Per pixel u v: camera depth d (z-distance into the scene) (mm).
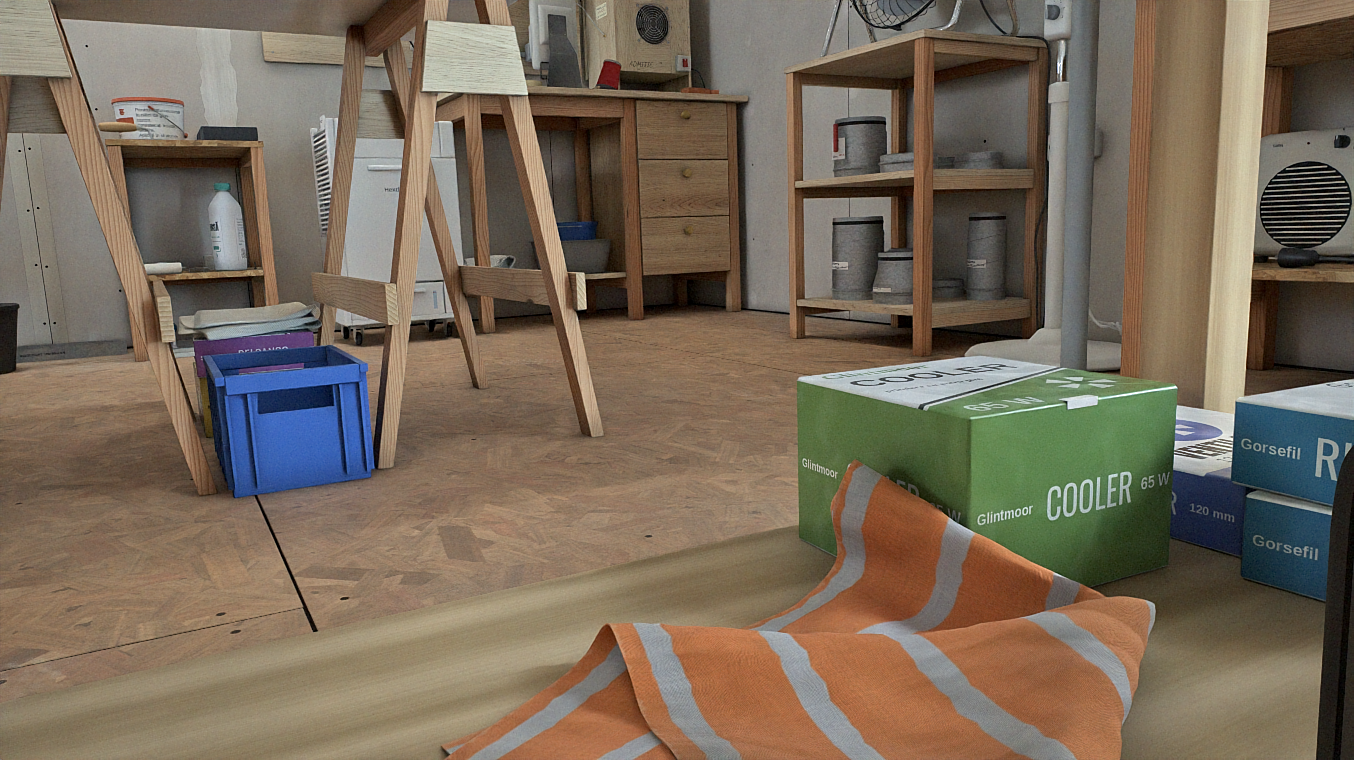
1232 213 560
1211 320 563
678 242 3672
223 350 1690
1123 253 2367
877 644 299
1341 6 1453
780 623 347
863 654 295
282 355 1566
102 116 3130
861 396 388
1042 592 325
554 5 3417
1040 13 2502
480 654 335
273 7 1755
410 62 3571
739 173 3833
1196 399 573
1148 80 1738
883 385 402
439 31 1379
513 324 3633
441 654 336
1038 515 355
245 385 1280
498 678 317
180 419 1291
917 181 2349
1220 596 363
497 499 1248
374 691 310
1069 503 362
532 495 1261
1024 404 351
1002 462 343
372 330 3591
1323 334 1982
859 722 271
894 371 438
